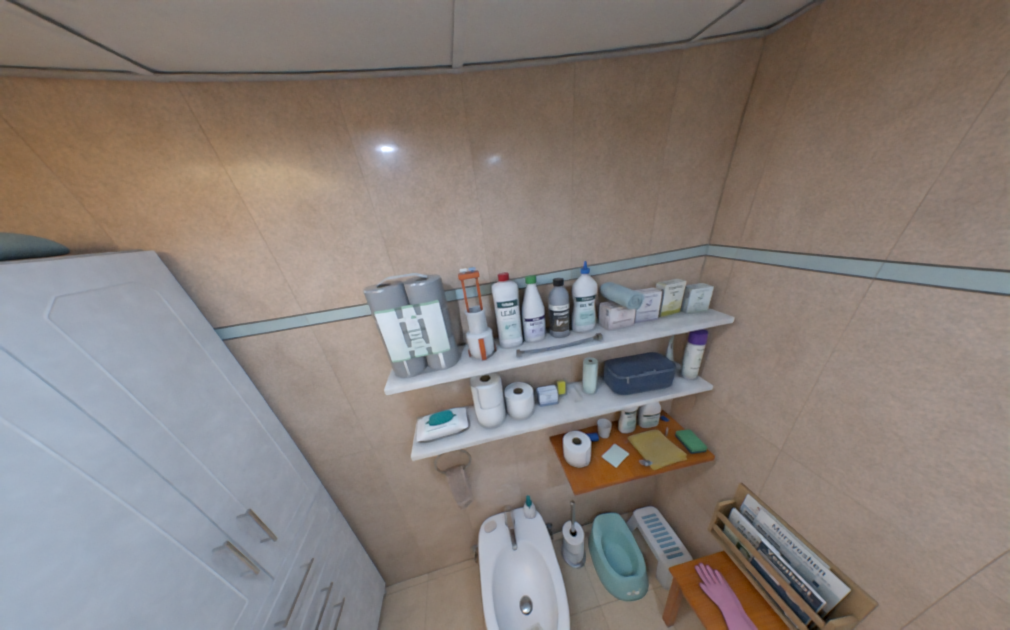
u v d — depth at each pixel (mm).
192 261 712
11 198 618
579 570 1476
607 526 1511
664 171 840
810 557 867
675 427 1232
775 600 949
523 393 972
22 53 502
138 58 518
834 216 673
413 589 1495
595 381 1035
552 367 1091
